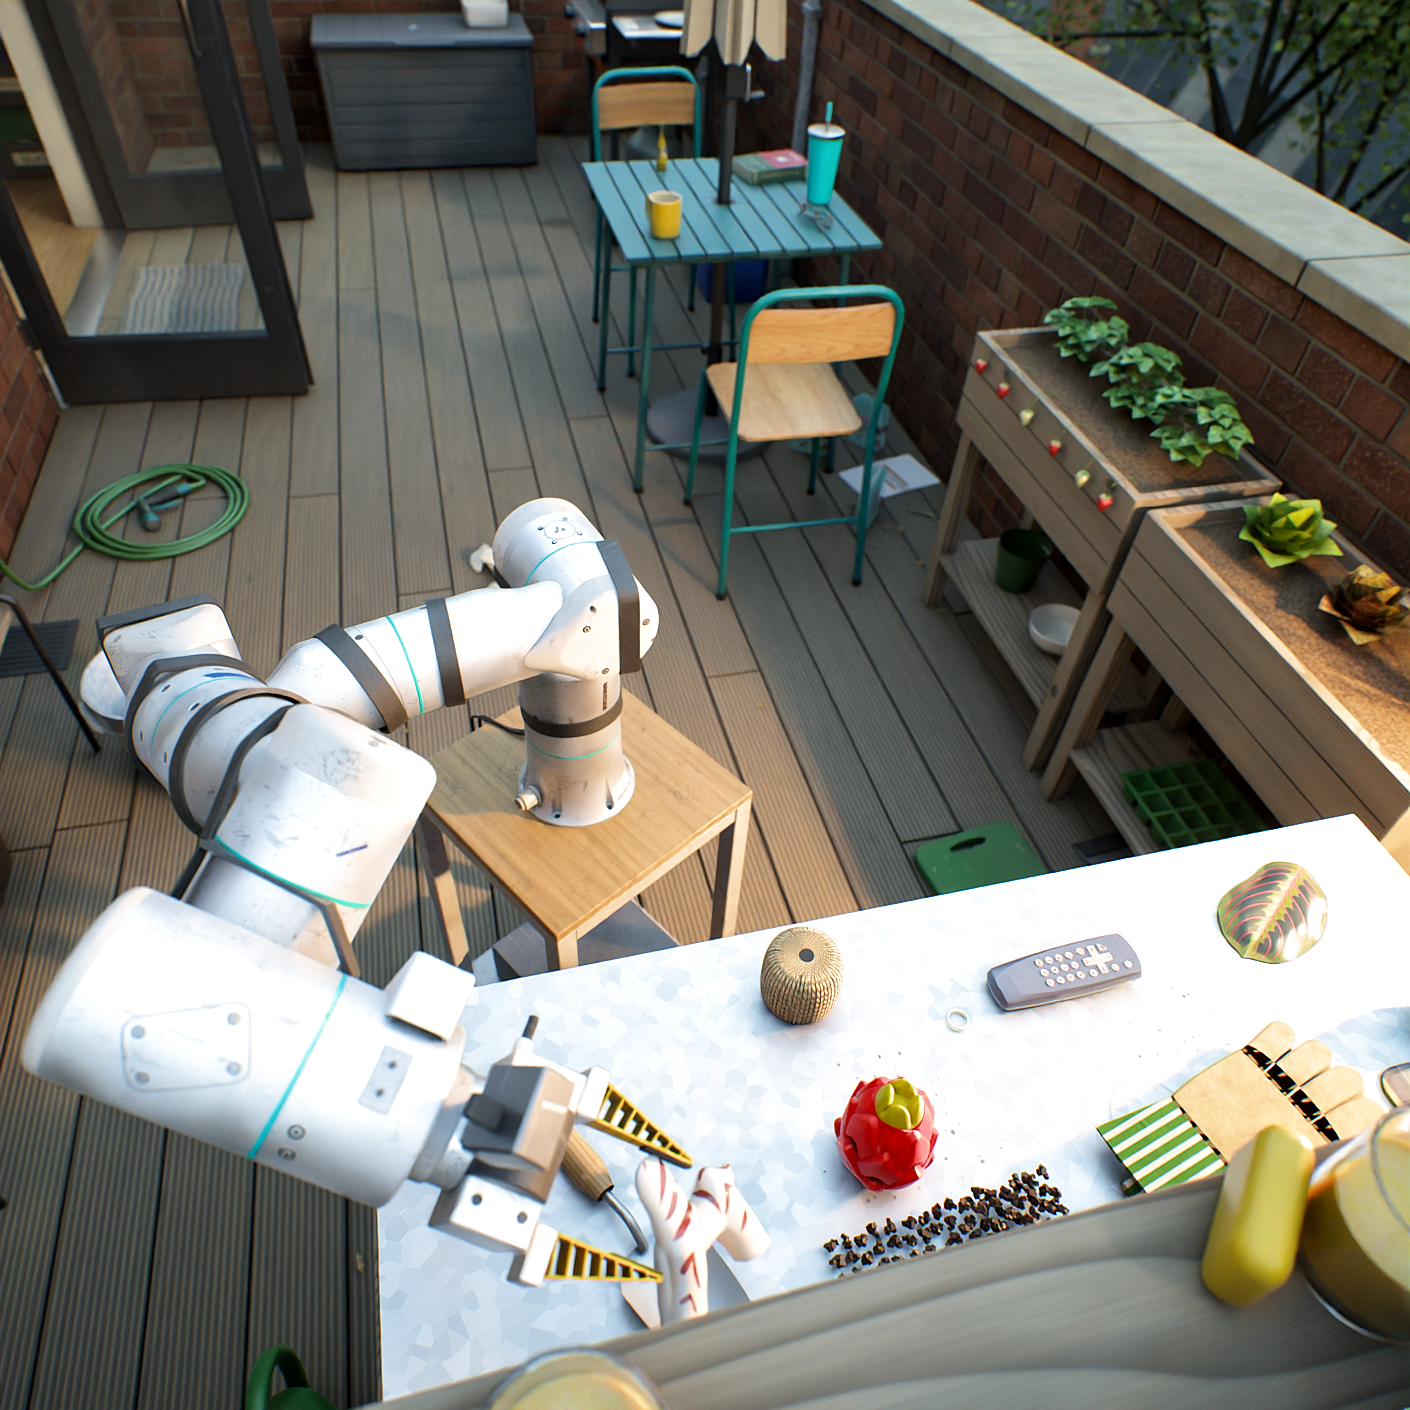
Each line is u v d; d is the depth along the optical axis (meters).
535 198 4.756
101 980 0.469
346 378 3.504
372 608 2.669
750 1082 0.909
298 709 0.602
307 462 3.133
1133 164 2.131
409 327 3.790
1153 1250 0.509
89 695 2.081
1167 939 1.034
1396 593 1.579
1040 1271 0.500
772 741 2.401
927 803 2.289
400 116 4.741
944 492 3.176
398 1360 0.749
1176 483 1.913
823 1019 0.955
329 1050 0.497
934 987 0.984
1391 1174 0.488
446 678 0.995
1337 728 1.455
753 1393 0.459
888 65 3.170
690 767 1.431
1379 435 1.683
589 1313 0.776
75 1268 1.563
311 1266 1.579
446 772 1.404
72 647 2.514
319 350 3.634
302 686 0.944
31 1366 1.473
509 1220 0.518
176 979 0.482
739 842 1.473
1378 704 1.509
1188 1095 0.892
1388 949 1.038
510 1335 0.764
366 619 2.638
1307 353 1.806
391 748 0.599
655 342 3.794
